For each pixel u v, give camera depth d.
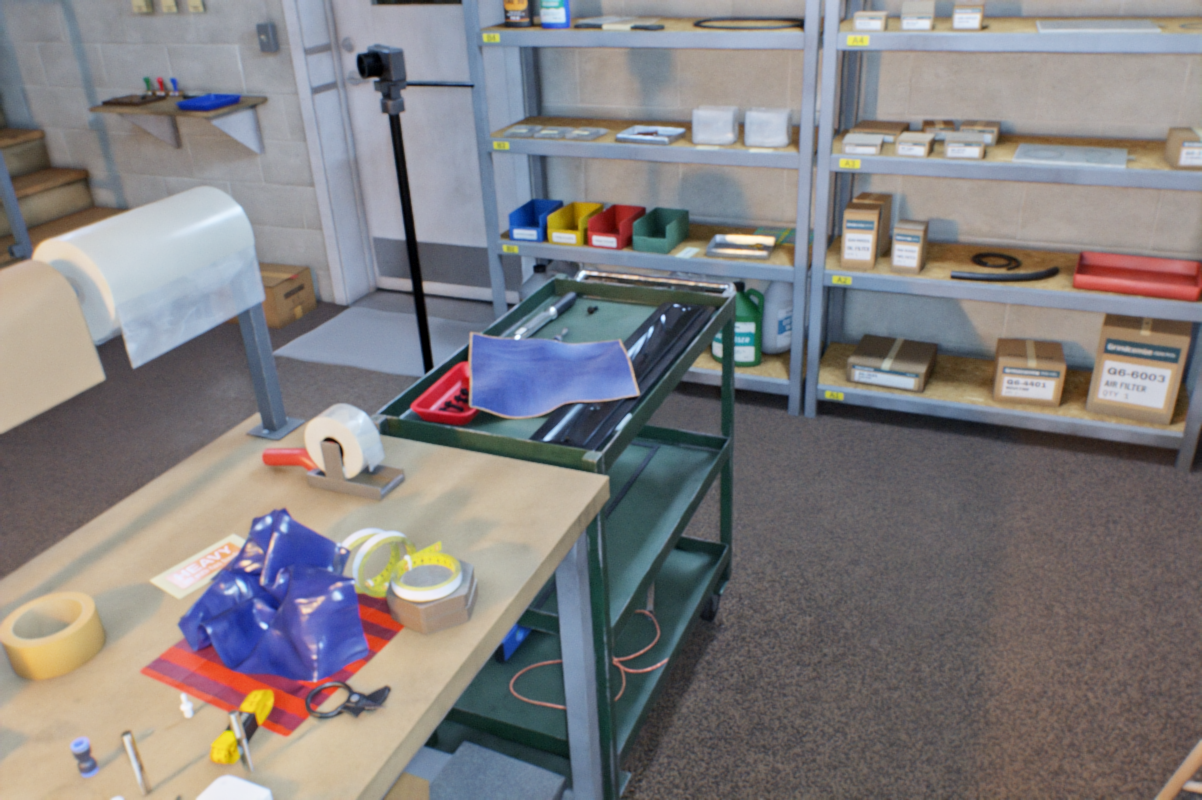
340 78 4.415
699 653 2.457
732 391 2.268
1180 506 2.930
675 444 2.378
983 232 3.456
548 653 2.186
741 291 3.552
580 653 1.622
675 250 3.542
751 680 2.365
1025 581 2.651
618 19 3.474
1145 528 2.840
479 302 4.670
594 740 1.731
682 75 3.629
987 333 3.604
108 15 4.541
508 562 1.341
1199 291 2.893
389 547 1.385
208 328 4.536
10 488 3.327
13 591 1.332
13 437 3.657
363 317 4.558
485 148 3.559
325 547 1.241
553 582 1.915
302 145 4.432
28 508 3.208
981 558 2.749
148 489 1.554
